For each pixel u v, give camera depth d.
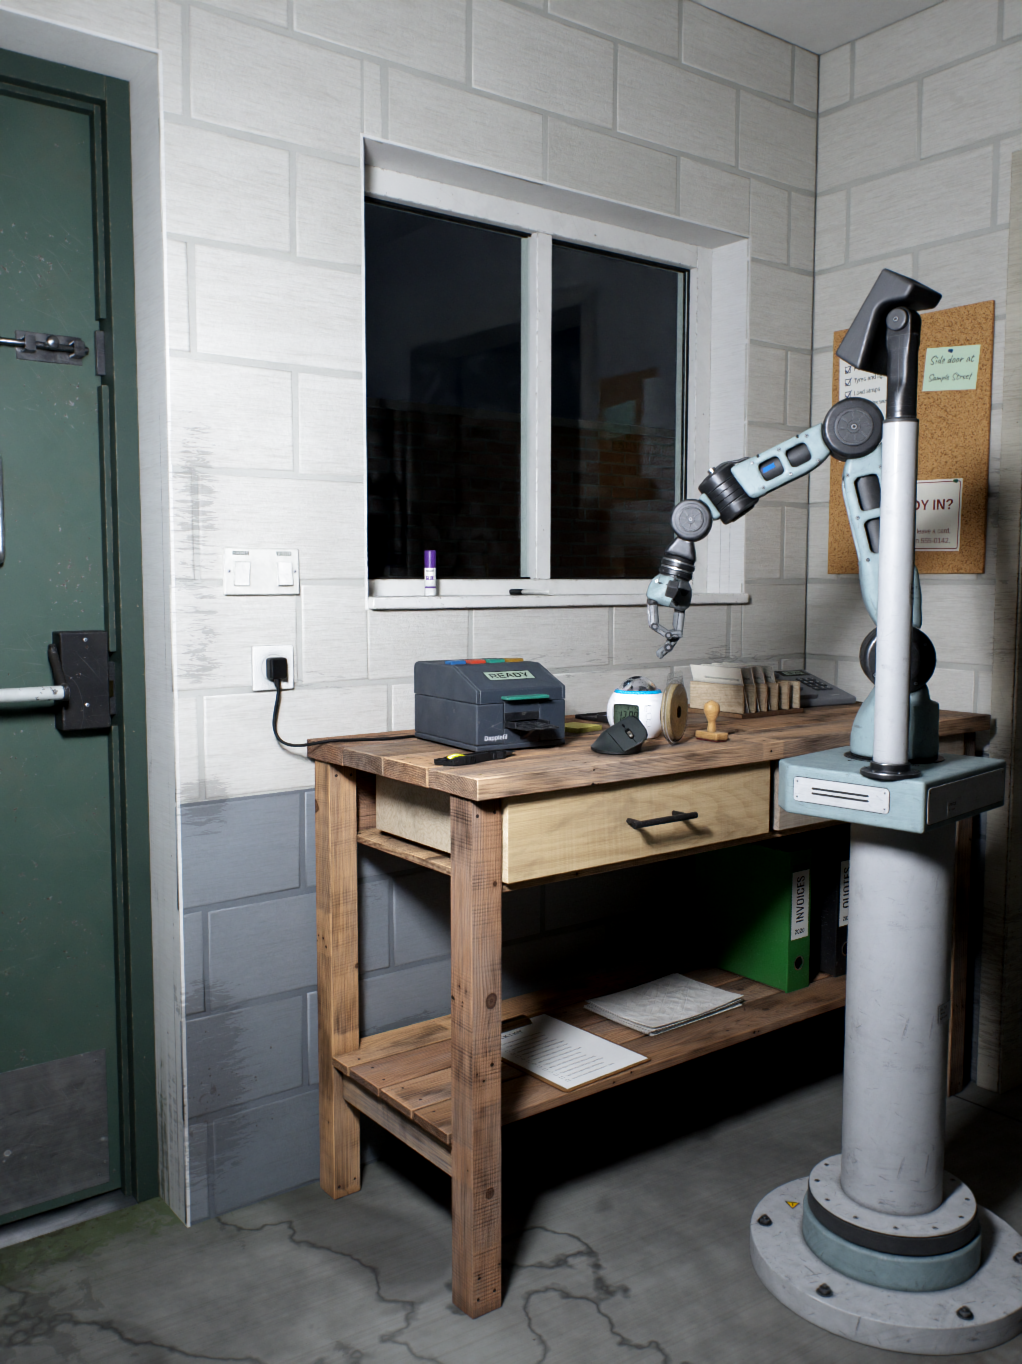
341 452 2.260
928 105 2.770
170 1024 2.195
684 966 2.775
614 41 2.598
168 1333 1.876
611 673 2.726
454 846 1.876
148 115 2.045
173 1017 2.181
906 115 2.819
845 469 1.940
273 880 2.237
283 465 2.189
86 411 2.158
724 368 2.990
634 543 7.754
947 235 2.750
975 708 2.758
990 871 2.737
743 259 2.922
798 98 2.972
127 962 2.235
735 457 2.977
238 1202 2.242
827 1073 2.863
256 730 2.194
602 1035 2.357
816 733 2.333
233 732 2.166
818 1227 2.005
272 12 2.112
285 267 2.163
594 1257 2.087
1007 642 2.673
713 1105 2.689
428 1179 2.357
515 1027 2.379
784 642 3.091
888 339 1.757
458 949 1.883
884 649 1.783
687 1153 2.465
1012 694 2.670
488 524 7.025
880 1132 1.966
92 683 2.149
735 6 2.753
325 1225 2.189
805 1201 2.087
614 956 2.799
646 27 2.649
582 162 2.567
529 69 2.462
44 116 2.078
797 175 2.991
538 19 2.468
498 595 2.564
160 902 2.203
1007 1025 2.742
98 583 2.194
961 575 2.766
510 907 2.595
